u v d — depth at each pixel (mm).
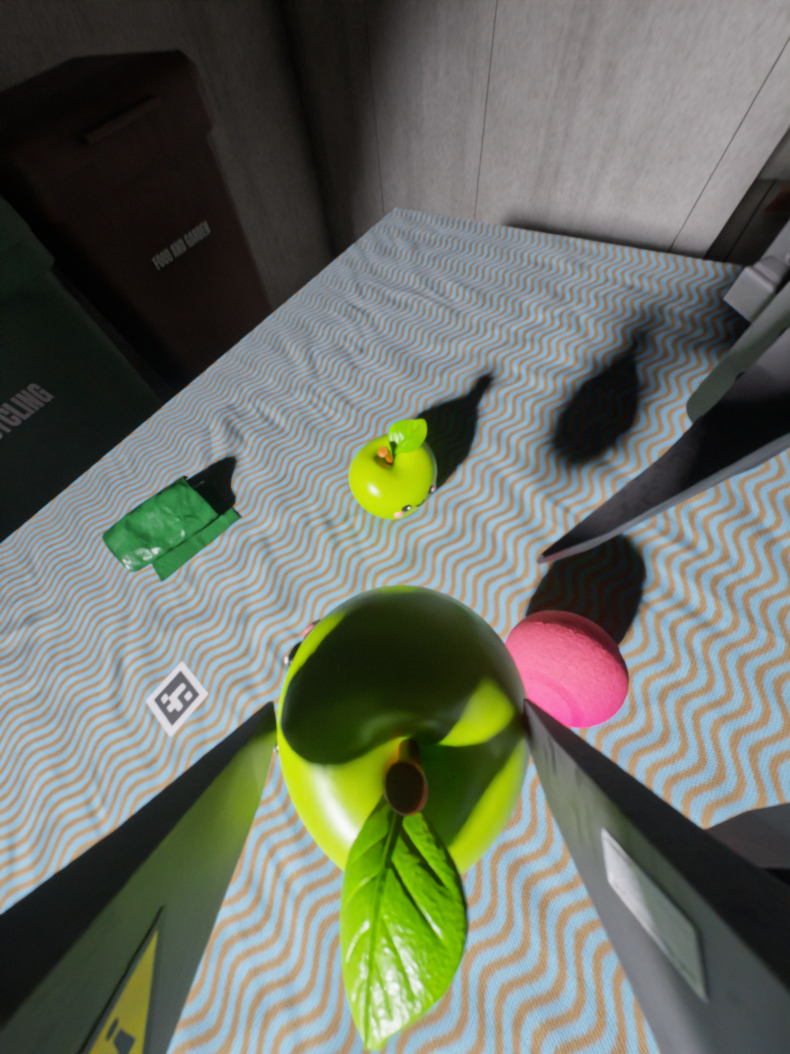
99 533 362
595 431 317
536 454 316
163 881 51
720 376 96
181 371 1034
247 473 365
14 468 695
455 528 297
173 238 826
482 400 355
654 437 304
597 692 174
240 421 402
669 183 968
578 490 294
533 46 932
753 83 784
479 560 281
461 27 986
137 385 796
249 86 1249
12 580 353
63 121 607
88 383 716
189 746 255
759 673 219
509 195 1211
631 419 316
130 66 660
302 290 503
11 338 592
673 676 226
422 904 58
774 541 251
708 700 217
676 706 219
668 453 75
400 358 404
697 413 108
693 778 203
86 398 728
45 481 752
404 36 1071
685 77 829
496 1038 173
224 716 261
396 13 1044
